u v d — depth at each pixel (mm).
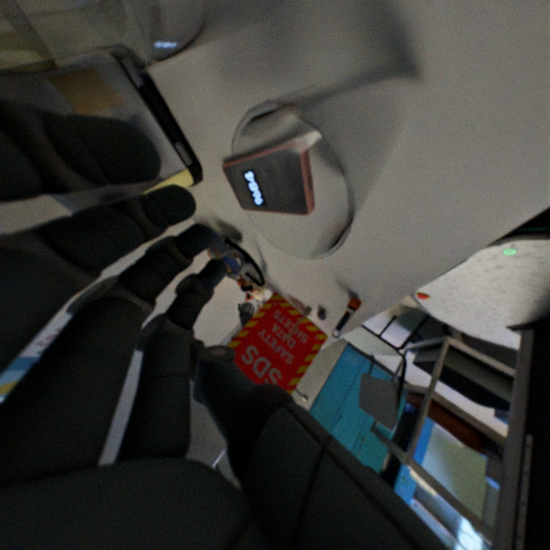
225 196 294
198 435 1204
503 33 56
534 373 409
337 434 1884
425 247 124
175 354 60
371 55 77
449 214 100
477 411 1446
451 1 58
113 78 176
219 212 376
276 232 263
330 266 228
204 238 86
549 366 392
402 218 120
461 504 583
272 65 106
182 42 137
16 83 142
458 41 62
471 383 985
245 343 495
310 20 82
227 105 152
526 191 75
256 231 312
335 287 261
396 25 68
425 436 1710
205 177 293
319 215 173
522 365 440
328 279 258
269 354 485
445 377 1031
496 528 322
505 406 815
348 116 99
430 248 122
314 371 1292
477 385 973
